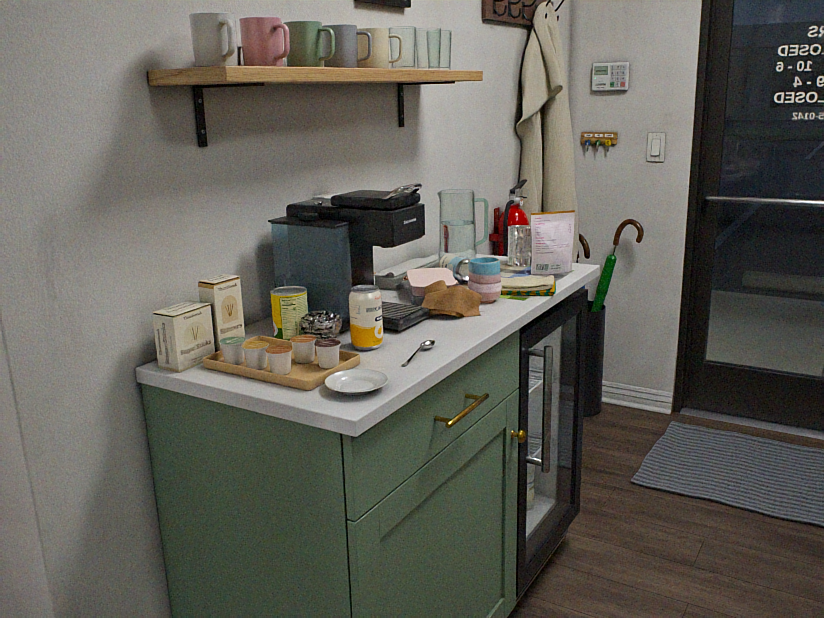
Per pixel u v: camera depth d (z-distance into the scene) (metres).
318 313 1.596
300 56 1.592
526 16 2.767
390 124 2.127
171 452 1.488
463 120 2.489
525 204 2.895
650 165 3.173
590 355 3.282
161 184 1.473
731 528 2.486
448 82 2.049
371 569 1.341
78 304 1.348
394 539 1.416
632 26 3.075
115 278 1.408
